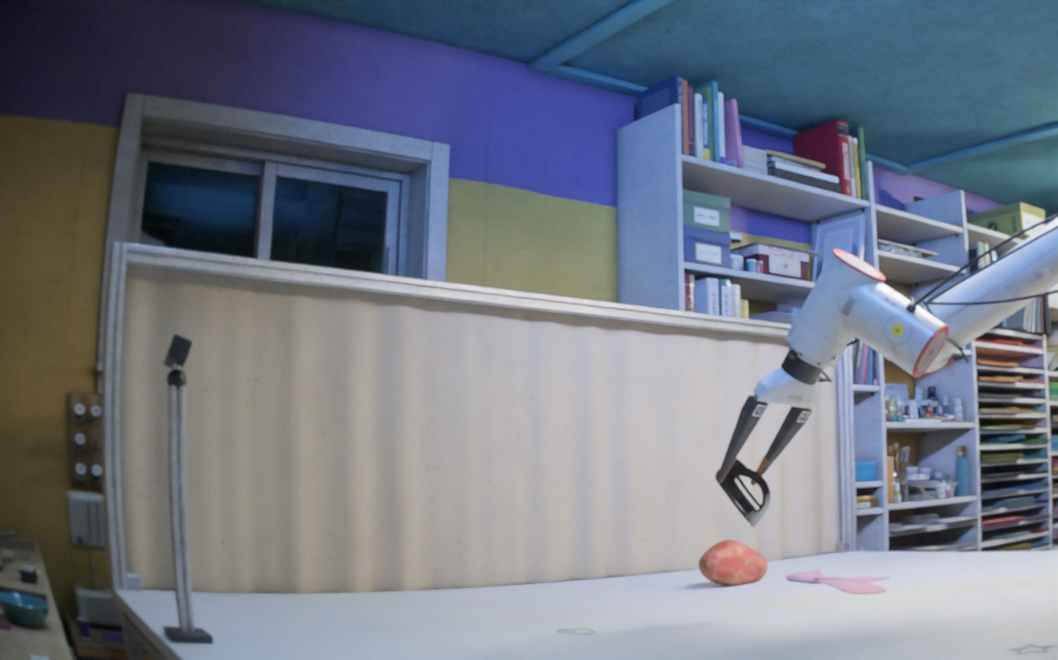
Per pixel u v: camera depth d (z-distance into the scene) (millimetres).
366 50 2642
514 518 1999
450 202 2770
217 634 1121
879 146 3855
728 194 3349
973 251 3890
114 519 1404
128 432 1480
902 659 1058
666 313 2284
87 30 2062
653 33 2813
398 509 1816
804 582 1923
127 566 1434
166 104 2217
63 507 1914
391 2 2514
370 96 2637
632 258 3069
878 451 3407
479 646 1208
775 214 3618
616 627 1391
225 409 1621
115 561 1384
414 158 2704
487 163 2865
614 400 2219
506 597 1743
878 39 2859
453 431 1932
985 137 3730
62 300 1989
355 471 1769
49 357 1946
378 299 1862
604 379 2207
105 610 1678
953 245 3944
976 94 3283
